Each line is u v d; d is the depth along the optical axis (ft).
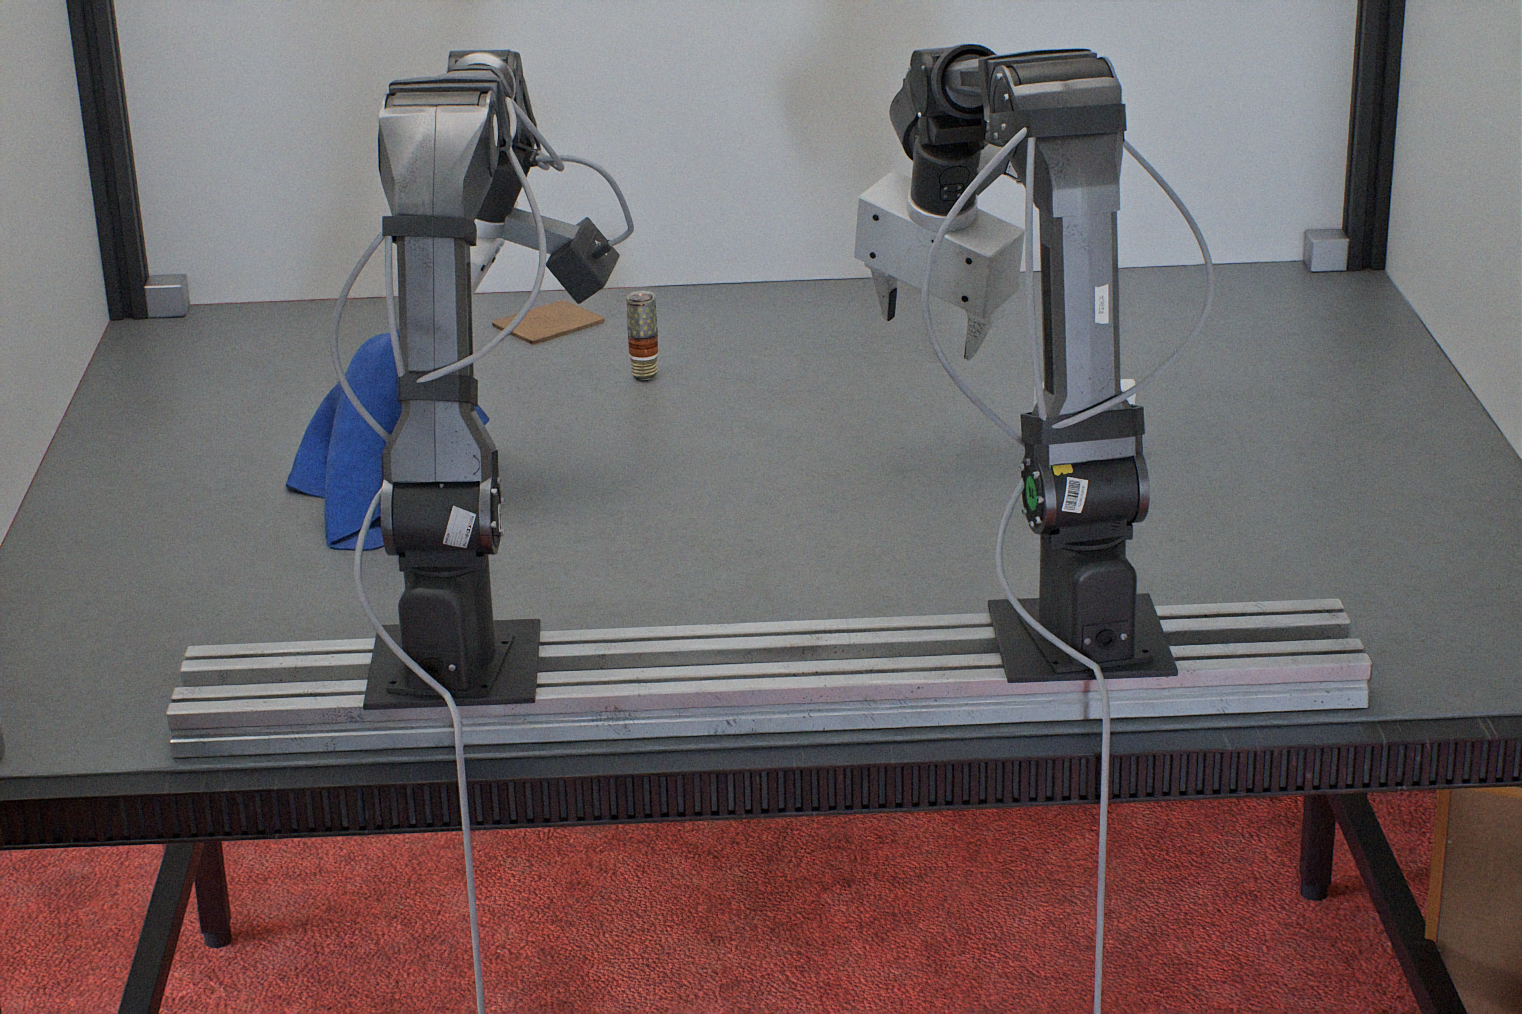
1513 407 8.163
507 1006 10.209
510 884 10.962
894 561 7.620
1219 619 6.962
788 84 9.362
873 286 9.592
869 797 6.695
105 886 11.040
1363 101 9.316
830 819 11.335
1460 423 8.362
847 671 6.788
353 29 9.234
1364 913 10.592
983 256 7.577
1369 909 10.616
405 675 6.687
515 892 10.908
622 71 9.325
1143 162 6.720
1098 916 6.775
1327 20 9.326
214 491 8.187
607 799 6.672
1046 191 6.440
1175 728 6.751
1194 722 6.758
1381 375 8.723
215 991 10.354
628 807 6.695
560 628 7.316
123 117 9.243
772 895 10.832
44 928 10.777
